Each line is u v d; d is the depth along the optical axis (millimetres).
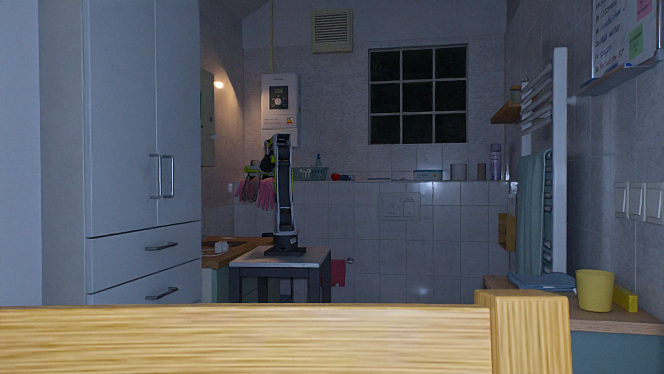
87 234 1231
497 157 2806
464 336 287
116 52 1326
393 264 2844
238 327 295
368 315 293
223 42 2889
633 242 1069
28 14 943
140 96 1434
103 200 1272
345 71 3063
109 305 307
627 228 1100
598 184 1288
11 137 904
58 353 290
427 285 2808
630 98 1085
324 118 3093
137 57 1420
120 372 291
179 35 1657
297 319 295
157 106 1523
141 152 1438
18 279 919
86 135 1227
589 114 1361
